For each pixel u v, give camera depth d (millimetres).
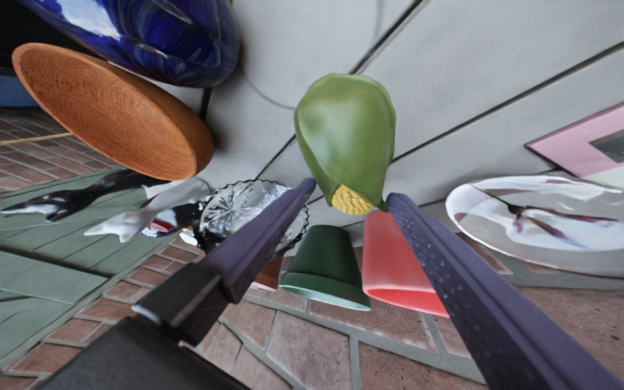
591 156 85
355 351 165
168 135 141
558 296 107
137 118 125
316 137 62
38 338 501
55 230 681
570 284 108
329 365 171
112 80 93
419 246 59
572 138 81
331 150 62
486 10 59
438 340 131
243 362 262
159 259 800
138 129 130
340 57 80
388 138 67
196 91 111
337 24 71
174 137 143
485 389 101
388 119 62
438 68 75
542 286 115
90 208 796
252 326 316
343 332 188
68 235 691
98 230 128
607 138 78
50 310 545
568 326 97
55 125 987
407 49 72
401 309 163
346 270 154
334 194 91
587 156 85
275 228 52
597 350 87
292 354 210
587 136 79
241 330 332
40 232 654
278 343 240
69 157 905
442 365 120
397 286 88
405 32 68
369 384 139
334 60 81
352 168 66
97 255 696
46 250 630
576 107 74
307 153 75
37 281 562
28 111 961
